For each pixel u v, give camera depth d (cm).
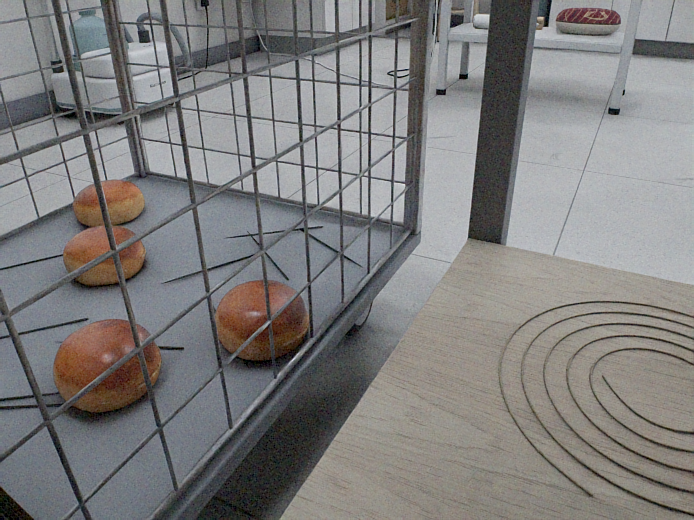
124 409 52.4
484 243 64.4
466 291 55.9
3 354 59.6
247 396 53.8
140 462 47.0
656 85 225.3
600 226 115.9
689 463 37.0
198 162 152.6
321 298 68.2
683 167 144.9
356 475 37.0
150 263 76.2
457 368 46.0
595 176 139.8
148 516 42.5
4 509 34.1
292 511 34.7
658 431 39.6
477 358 47.0
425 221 119.0
